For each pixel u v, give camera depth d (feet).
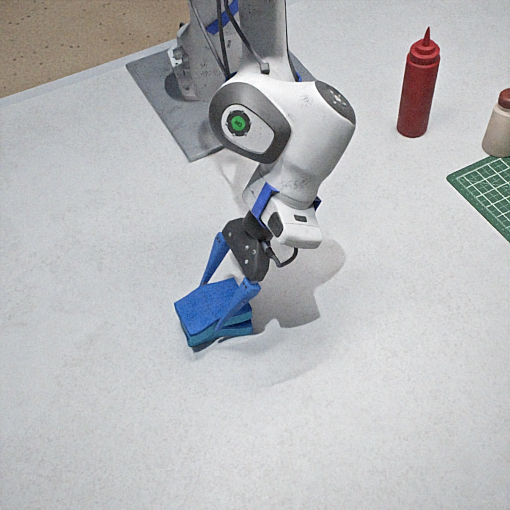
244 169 4.373
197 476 3.234
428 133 4.476
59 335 3.718
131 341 3.673
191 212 4.183
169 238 4.073
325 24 5.193
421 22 5.141
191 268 3.936
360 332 3.638
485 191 4.153
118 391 3.507
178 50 4.717
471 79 4.751
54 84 4.949
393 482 3.178
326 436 3.315
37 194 4.326
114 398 3.485
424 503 3.120
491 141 4.267
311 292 3.800
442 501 3.123
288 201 3.135
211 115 3.077
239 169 4.375
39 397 3.512
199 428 3.369
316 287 3.818
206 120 4.590
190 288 3.855
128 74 4.967
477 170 4.255
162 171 4.396
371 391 3.440
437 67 4.105
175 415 3.415
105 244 4.069
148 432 3.371
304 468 3.231
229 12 3.257
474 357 3.525
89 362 3.613
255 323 3.700
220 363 3.569
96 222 4.171
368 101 4.683
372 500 3.136
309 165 3.045
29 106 4.808
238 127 3.018
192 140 4.485
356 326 3.660
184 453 3.301
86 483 3.245
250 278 3.320
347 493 3.158
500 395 3.402
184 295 3.829
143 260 3.986
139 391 3.500
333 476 3.204
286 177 3.098
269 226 3.133
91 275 3.941
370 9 5.267
